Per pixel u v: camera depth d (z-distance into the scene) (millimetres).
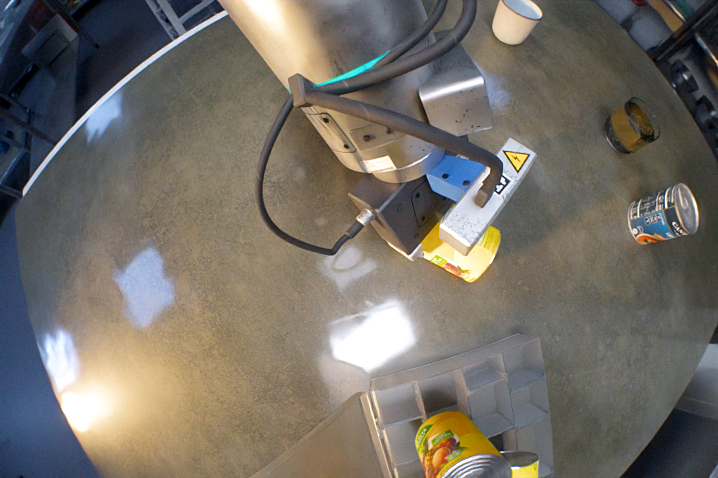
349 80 118
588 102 432
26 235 350
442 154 205
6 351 921
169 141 391
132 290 346
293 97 132
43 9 586
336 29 102
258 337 343
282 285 356
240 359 336
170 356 331
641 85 462
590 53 465
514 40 425
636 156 416
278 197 377
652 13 1195
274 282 357
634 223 373
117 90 415
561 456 314
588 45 472
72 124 940
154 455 296
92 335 327
